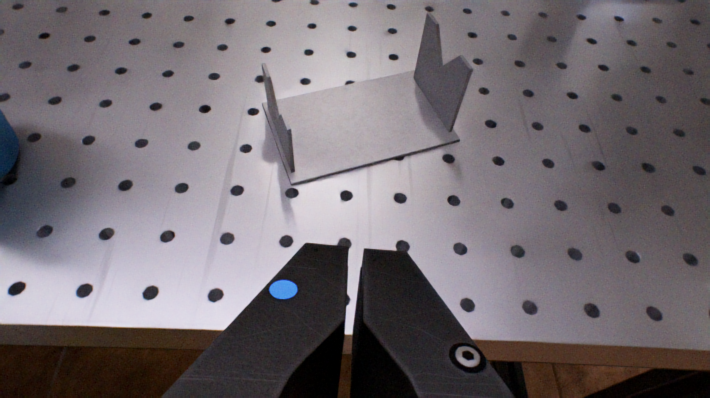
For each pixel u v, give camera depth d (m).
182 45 0.268
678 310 0.185
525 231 0.203
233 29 0.274
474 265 0.192
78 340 0.188
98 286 0.178
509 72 0.265
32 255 0.184
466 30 0.286
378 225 0.200
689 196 0.219
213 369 0.061
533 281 0.189
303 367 0.065
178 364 0.910
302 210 0.203
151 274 0.182
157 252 0.188
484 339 0.174
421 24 0.287
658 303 0.186
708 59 0.280
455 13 0.296
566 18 0.298
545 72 0.266
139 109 0.233
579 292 0.187
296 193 0.213
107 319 0.171
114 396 0.872
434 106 0.239
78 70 0.247
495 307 0.181
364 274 0.082
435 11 0.296
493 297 0.184
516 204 0.211
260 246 0.192
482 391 0.062
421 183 0.215
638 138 0.239
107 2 0.283
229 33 0.272
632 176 0.224
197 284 0.180
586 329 0.178
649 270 0.195
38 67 0.246
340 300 0.076
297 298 0.075
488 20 0.293
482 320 0.178
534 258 0.195
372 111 0.238
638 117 0.248
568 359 0.196
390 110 0.239
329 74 0.256
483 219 0.205
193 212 0.199
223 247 0.190
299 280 0.079
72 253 0.185
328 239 0.195
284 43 0.269
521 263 0.193
